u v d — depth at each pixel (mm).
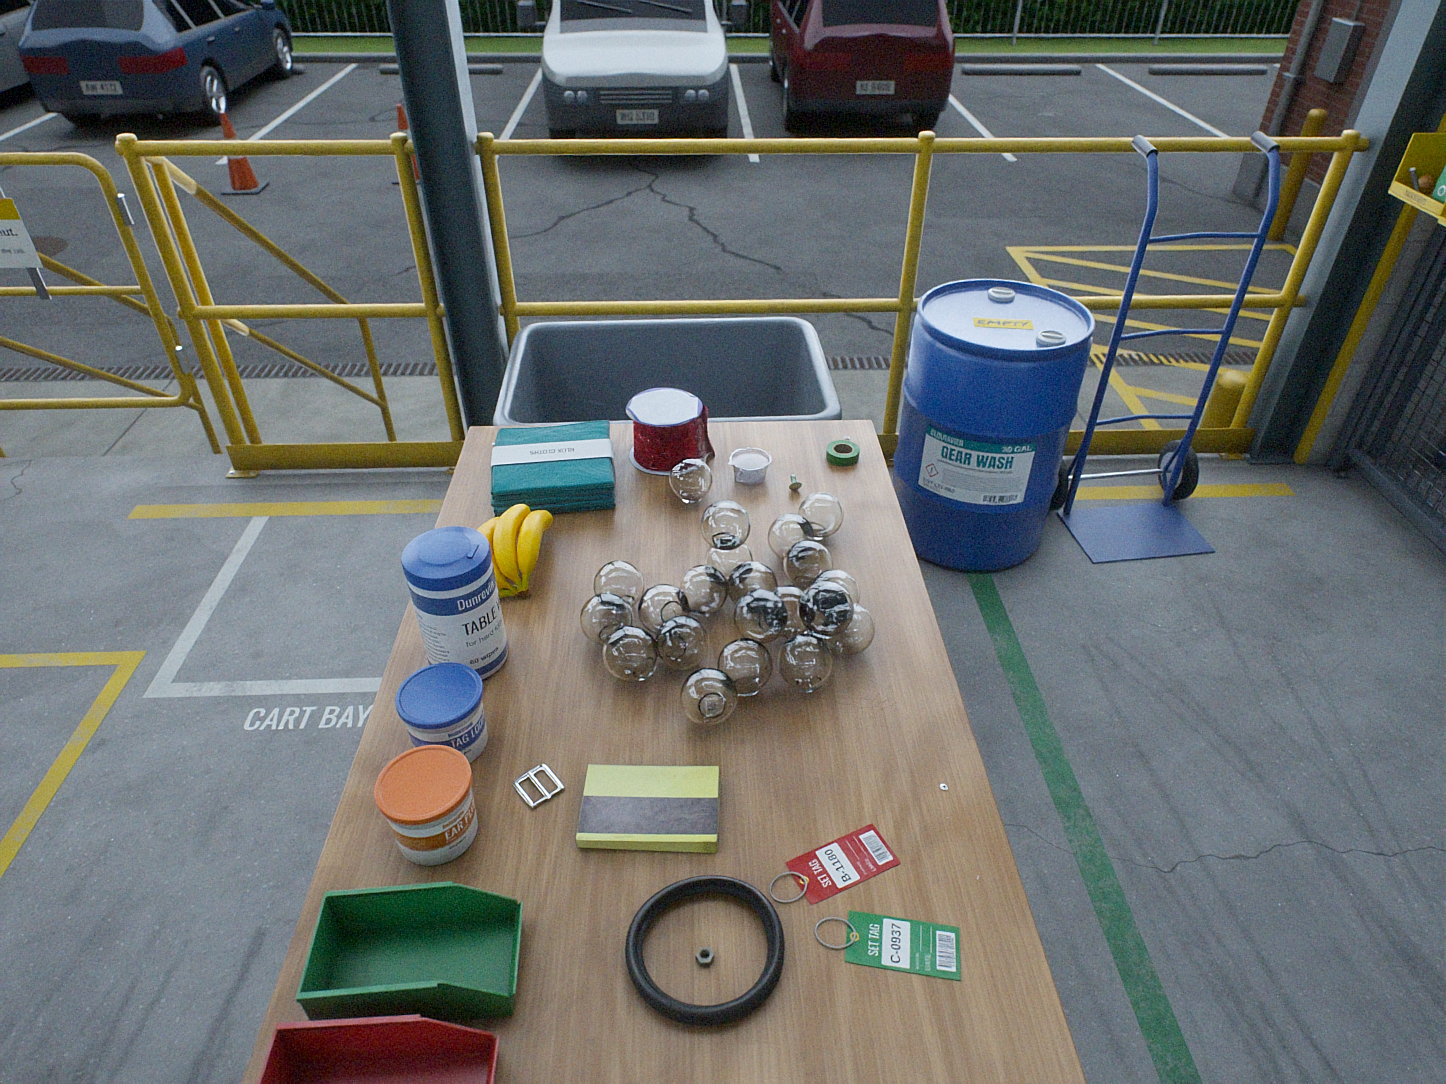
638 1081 882
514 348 2441
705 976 963
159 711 2373
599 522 1588
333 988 945
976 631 2636
